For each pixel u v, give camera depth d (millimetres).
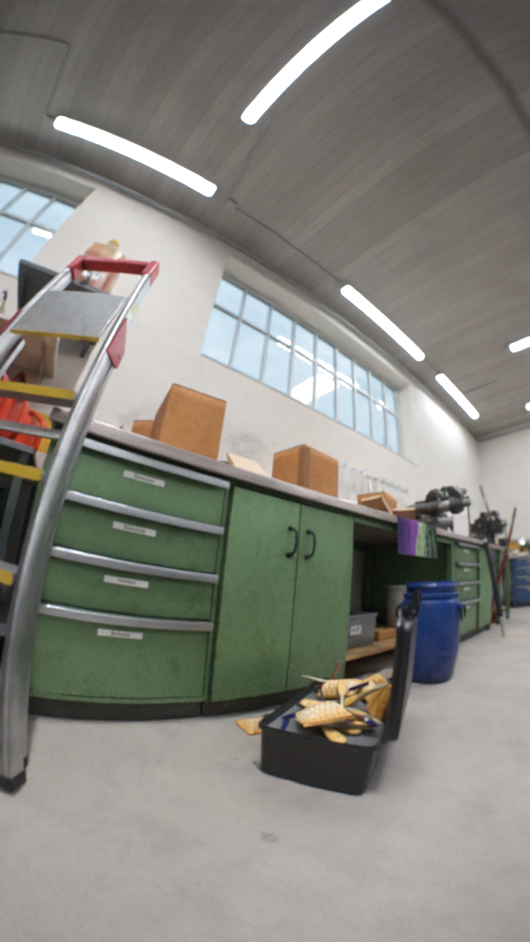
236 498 1086
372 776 519
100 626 730
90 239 1831
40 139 1456
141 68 1094
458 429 5292
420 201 2071
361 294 3222
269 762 552
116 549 820
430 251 2534
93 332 826
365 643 1535
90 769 421
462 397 4693
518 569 4143
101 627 730
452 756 547
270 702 1005
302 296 3206
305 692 861
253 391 2445
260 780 514
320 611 1187
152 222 2214
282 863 245
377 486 3164
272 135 1714
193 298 2300
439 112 1284
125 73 1106
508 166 1490
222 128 1660
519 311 2904
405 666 533
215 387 2235
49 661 613
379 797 428
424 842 255
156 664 788
